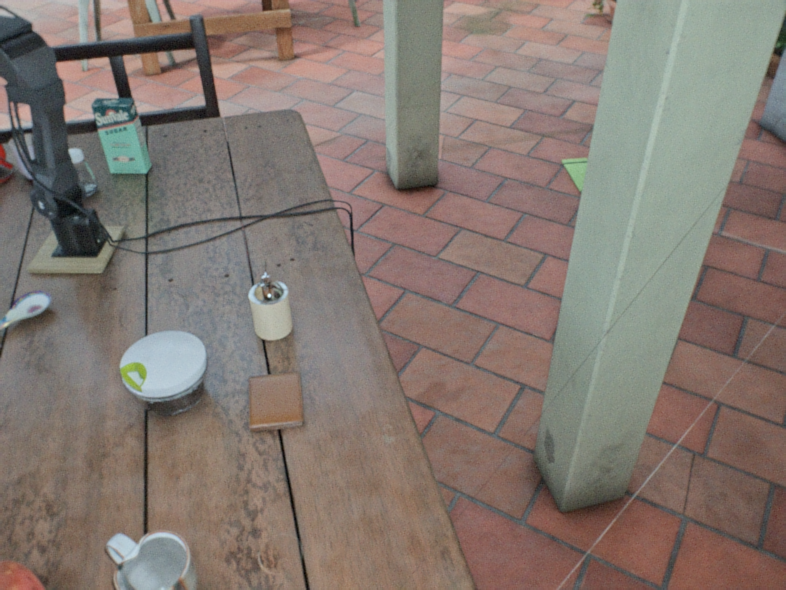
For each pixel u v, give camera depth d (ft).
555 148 11.230
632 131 4.093
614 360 5.065
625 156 4.211
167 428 3.685
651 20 3.740
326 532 3.215
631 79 4.013
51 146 4.210
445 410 7.142
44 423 3.718
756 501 6.299
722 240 9.297
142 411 3.773
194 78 13.468
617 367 5.125
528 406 7.169
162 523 3.261
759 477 6.504
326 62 14.008
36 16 16.217
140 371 3.592
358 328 4.250
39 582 2.883
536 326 8.074
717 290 8.523
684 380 7.416
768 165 10.775
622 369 5.154
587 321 5.068
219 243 4.932
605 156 4.434
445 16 15.905
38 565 3.107
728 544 5.984
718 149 4.094
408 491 3.375
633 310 4.781
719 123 3.978
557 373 5.752
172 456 3.549
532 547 5.984
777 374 7.465
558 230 9.517
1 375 3.986
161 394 3.550
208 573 3.072
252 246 4.899
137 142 5.489
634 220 4.275
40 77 3.951
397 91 9.358
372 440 3.609
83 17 13.273
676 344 7.842
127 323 4.307
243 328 4.263
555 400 5.889
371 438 3.619
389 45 9.264
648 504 6.294
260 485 3.412
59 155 4.306
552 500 6.331
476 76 13.388
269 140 6.069
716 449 6.738
